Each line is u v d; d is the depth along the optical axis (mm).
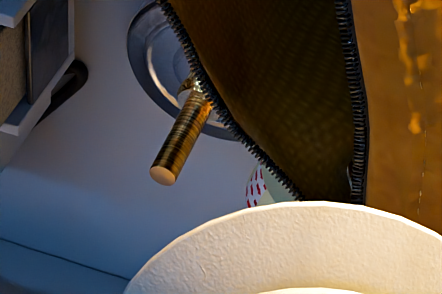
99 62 586
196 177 612
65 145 629
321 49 401
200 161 605
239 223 129
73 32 548
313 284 129
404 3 297
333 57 400
